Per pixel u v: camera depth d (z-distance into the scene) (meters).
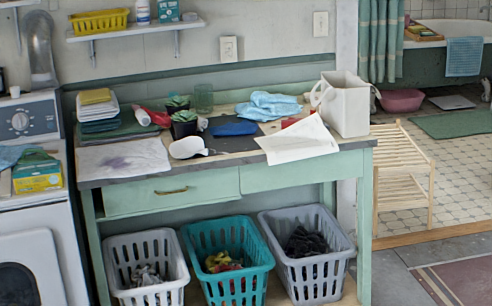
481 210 4.577
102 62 3.034
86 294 2.716
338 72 3.144
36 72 2.836
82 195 2.661
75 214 2.839
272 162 2.872
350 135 3.022
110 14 2.824
